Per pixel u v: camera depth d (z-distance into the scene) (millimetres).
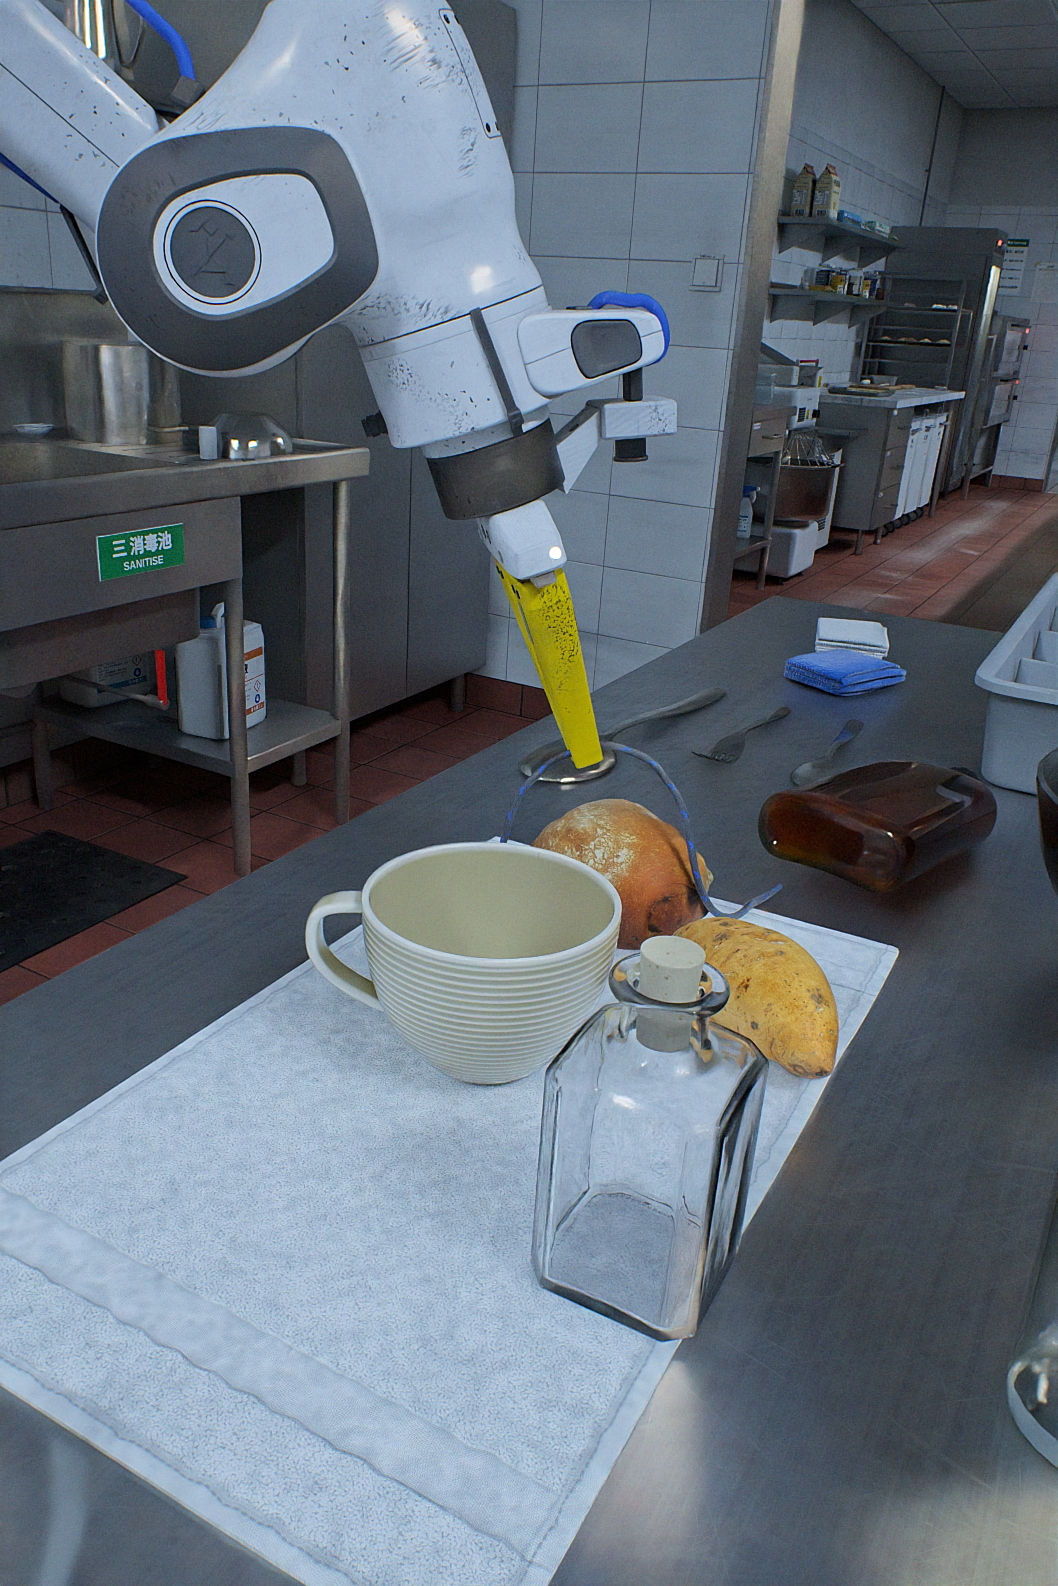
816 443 6077
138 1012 550
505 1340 385
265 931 627
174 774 3119
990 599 5836
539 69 3080
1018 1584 321
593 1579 316
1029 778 875
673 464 3230
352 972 524
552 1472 342
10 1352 369
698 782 867
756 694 1082
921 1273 426
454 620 3470
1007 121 9443
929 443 7841
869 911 689
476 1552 319
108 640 2168
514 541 532
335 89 460
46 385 2639
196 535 2178
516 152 3177
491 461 533
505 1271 412
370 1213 435
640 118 2995
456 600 3453
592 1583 315
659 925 617
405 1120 485
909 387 7866
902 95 7971
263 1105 489
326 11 452
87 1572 310
